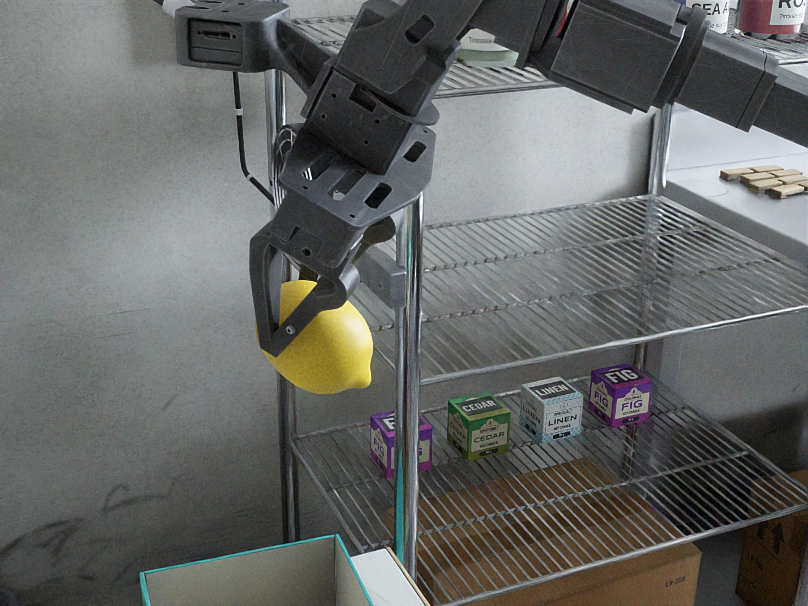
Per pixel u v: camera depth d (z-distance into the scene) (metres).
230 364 1.550
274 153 1.201
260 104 1.426
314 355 0.574
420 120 0.518
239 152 1.407
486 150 1.586
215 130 1.415
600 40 0.449
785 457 2.098
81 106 1.338
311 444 1.655
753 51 0.474
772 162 1.756
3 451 1.464
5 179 1.334
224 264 1.490
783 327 1.964
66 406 1.476
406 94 0.514
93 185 1.379
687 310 1.857
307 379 0.582
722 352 1.927
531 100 1.585
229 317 1.522
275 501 1.668
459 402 1.473
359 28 0.500
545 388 1.512
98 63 1.327
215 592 0.687
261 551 0.686
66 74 1.317
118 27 1.321
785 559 1.689
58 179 1.359
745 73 0.459
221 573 0.683
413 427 1.069
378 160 0.531
